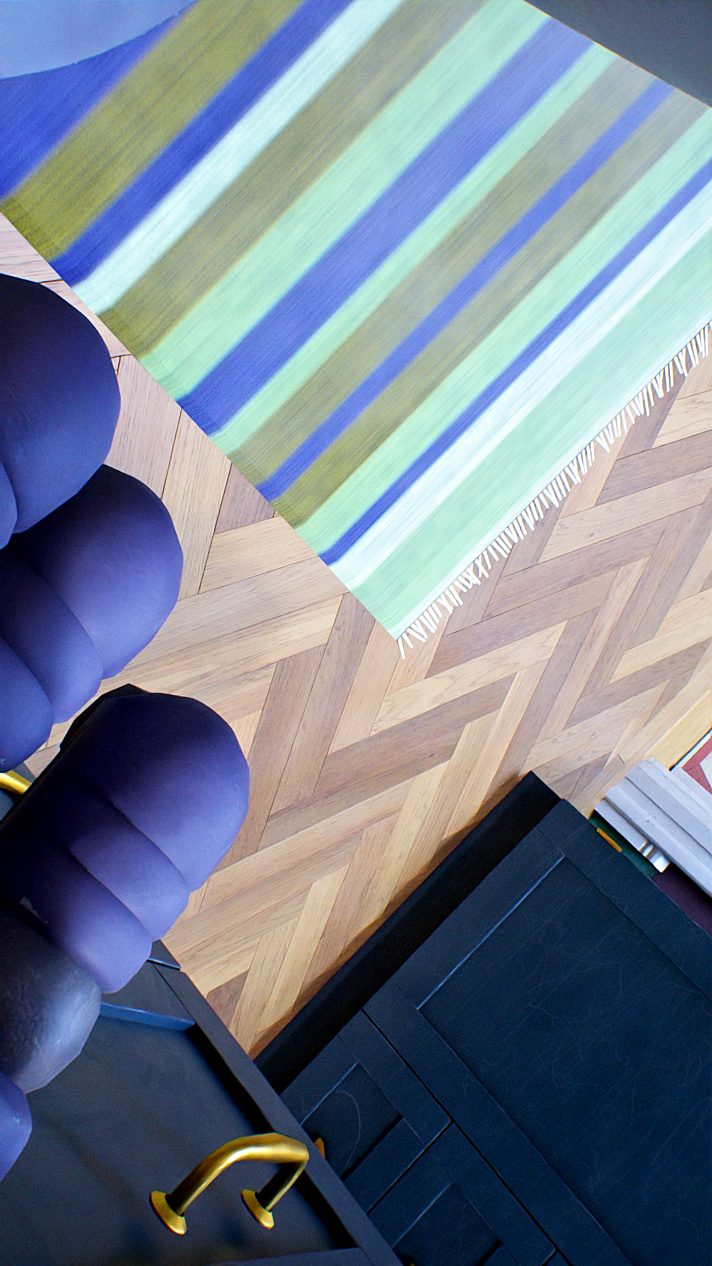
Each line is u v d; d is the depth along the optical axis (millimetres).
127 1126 687
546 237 1291
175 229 990
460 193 1170
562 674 2005
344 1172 2009
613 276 1408
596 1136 1911
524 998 2005
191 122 942
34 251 930
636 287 1451
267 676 1469
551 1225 1886
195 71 919
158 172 949
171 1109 749
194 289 1038
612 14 392
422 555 1513
